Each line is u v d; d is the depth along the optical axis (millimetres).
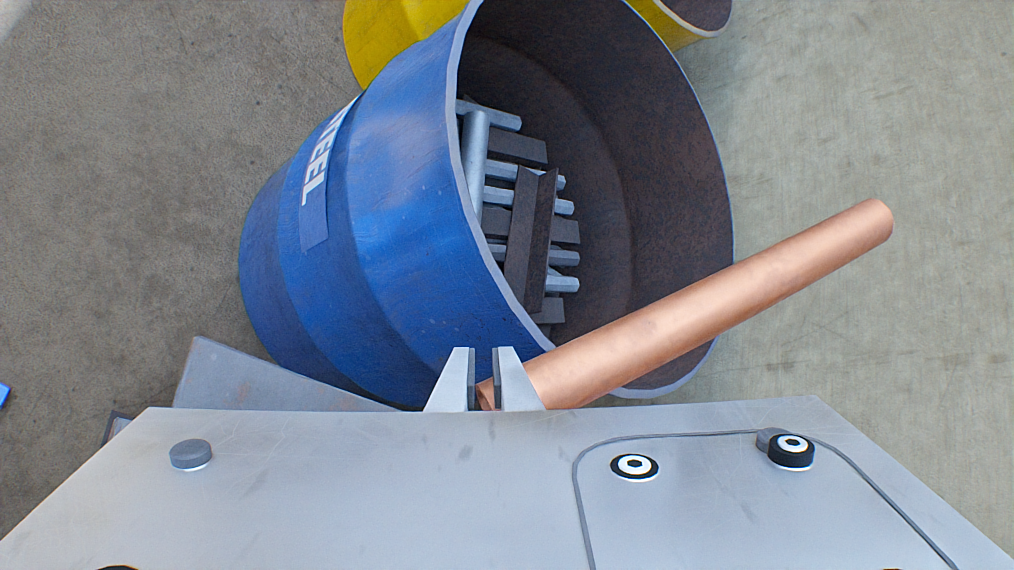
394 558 58
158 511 62
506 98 849
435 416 91
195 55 827
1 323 599
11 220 621
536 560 58
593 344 199
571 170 902
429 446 82
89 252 691
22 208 633
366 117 559
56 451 624
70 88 689
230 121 858
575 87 796
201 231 807
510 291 448
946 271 611
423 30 877
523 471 76
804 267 223
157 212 764
